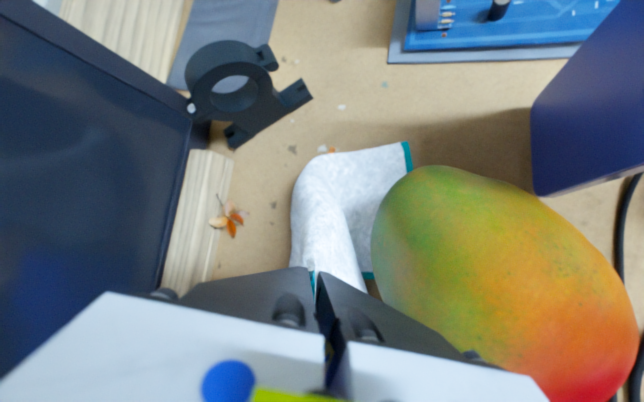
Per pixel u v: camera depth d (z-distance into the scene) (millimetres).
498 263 121
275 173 275
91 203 198
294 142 274
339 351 61
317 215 157
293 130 276
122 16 287
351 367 50
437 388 51
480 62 232
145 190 235
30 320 175
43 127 169
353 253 186
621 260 183
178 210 260
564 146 163
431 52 242
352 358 52
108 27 276
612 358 114
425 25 234
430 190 144
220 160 271
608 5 201
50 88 170
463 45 228
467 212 132
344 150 257
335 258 149
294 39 293
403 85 249
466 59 232
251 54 209
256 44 304
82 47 179
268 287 81
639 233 185
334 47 276
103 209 206
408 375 52
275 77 293
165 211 257
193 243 251
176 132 257
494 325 118
